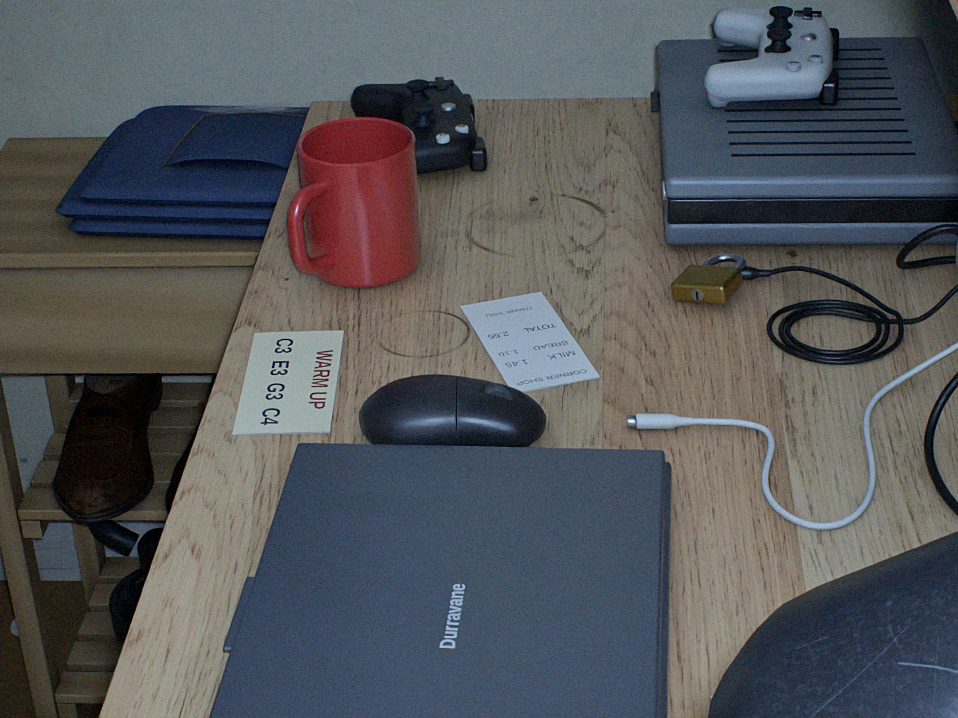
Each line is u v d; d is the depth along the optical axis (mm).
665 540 1032
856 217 1327
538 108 1581
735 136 1377
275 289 1324
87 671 2067
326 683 929
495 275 1330
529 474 1079
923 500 1078
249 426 1170
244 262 1715
